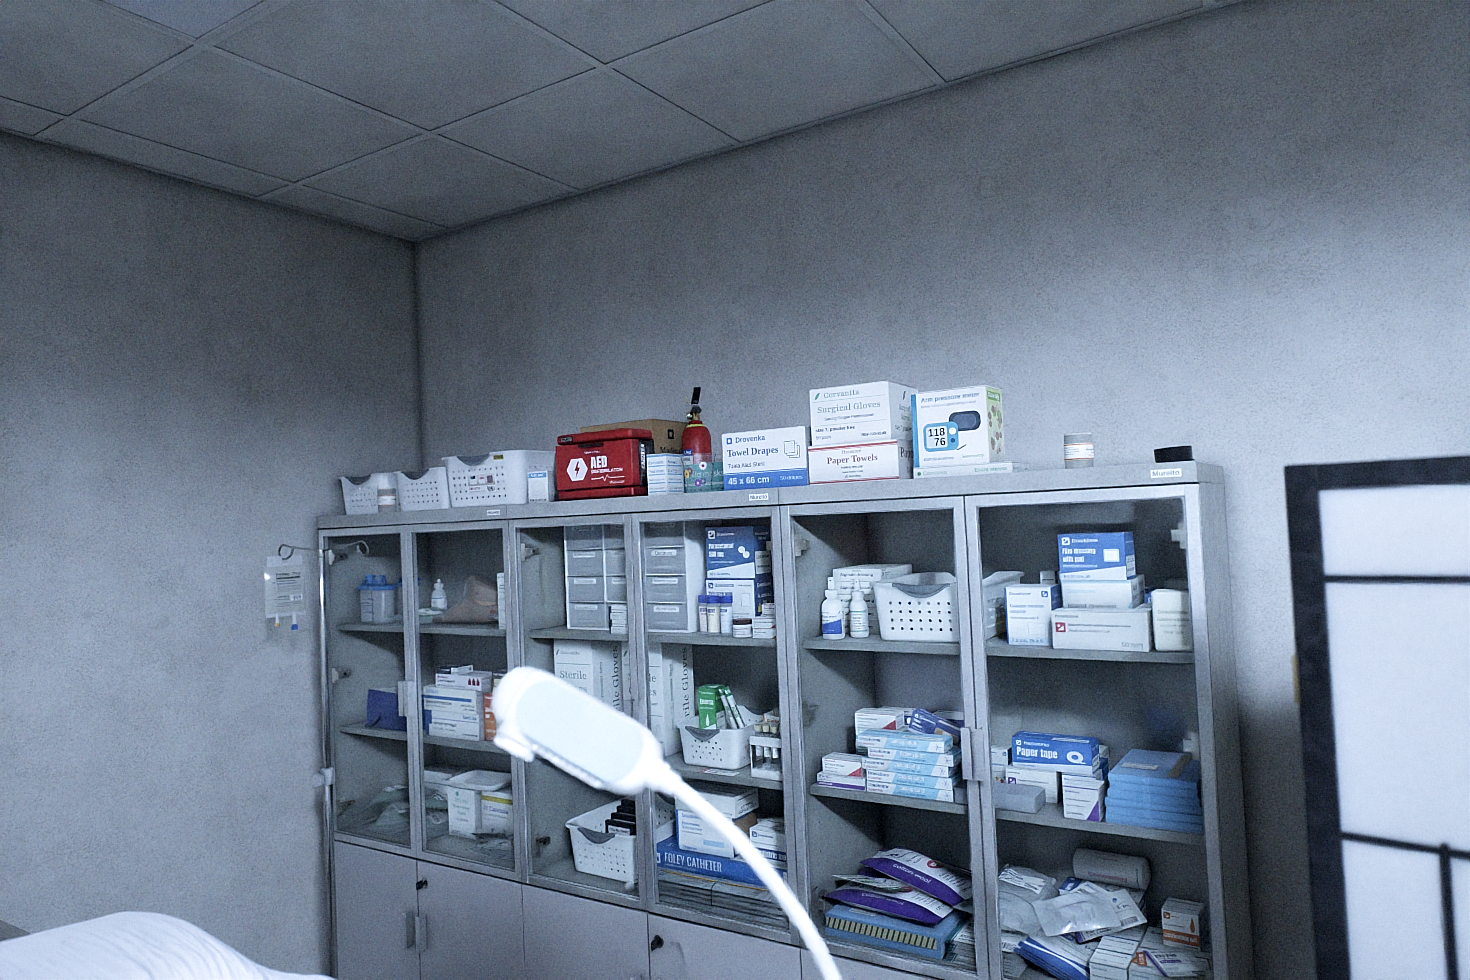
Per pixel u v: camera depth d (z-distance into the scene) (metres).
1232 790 1.867
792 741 2.123
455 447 3.360
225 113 2.373
